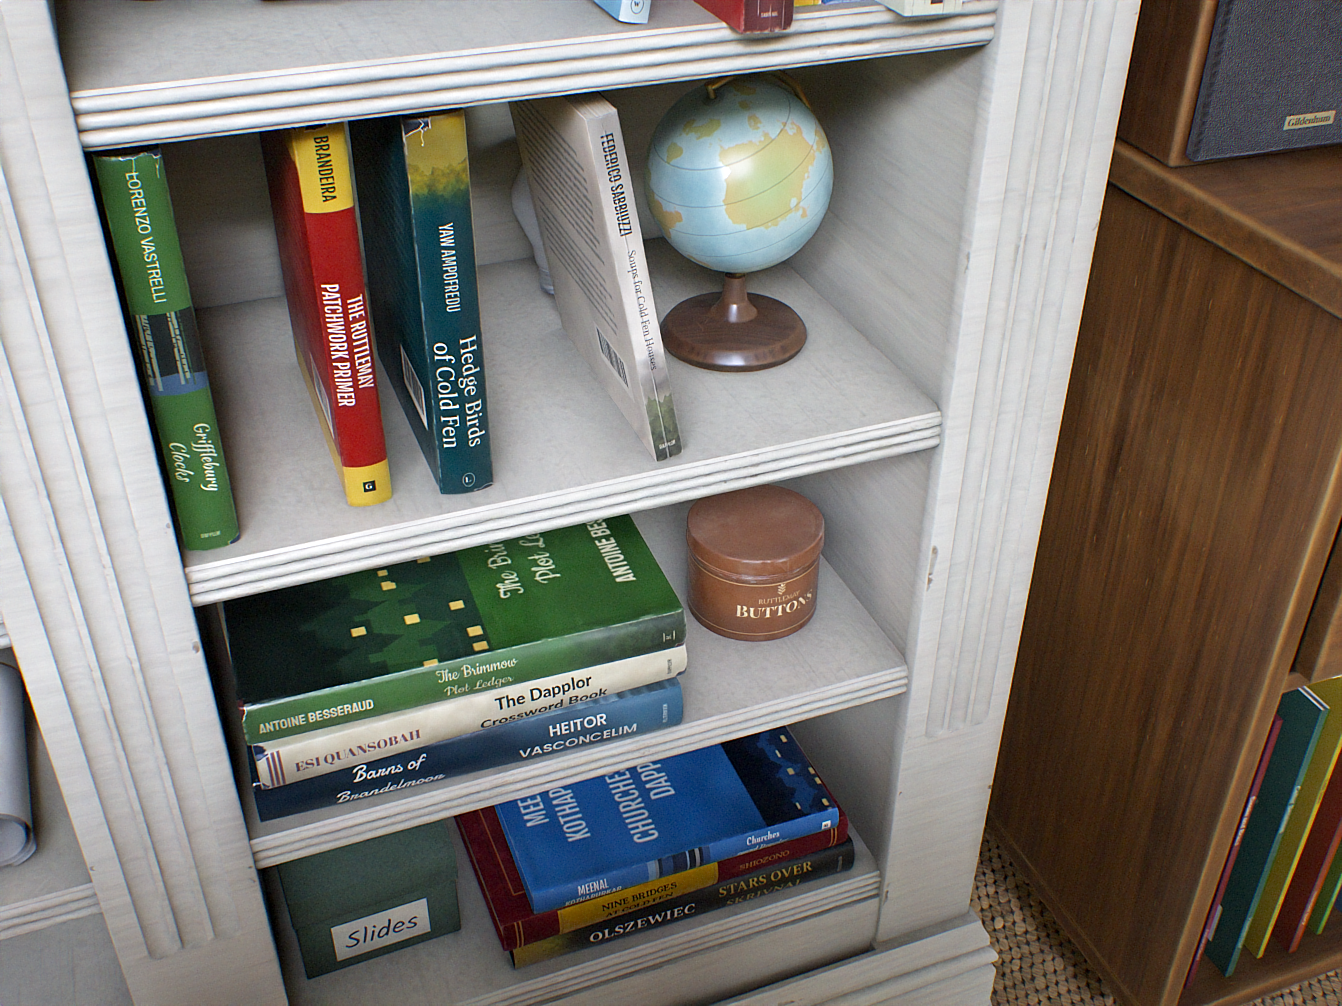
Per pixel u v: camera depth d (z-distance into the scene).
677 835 1.075
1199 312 0.955
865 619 1.074
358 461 0.798
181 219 0.983
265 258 1.020
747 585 1.022
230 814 0.860
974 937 1.218
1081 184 0.840
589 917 1.057
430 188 0.719
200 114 0.640
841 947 1.188
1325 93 0.942
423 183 0.717
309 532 0.795
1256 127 0.938
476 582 0.949
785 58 0.730
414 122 0.699
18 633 0.740
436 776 0.925
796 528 1.040
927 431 0.909
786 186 0.870
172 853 0.865
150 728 0.804
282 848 0.900
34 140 0.615
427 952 1.089
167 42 0.679
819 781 1.122
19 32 0.589
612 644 0.916
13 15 0.585
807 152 0.876
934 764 1.091
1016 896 1.452
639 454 0.864
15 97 0.605
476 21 0.710
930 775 1.097
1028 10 0.761
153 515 0.732
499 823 1.113
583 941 1.079
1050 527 1.180
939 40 0.758
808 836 1.111
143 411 0.700
